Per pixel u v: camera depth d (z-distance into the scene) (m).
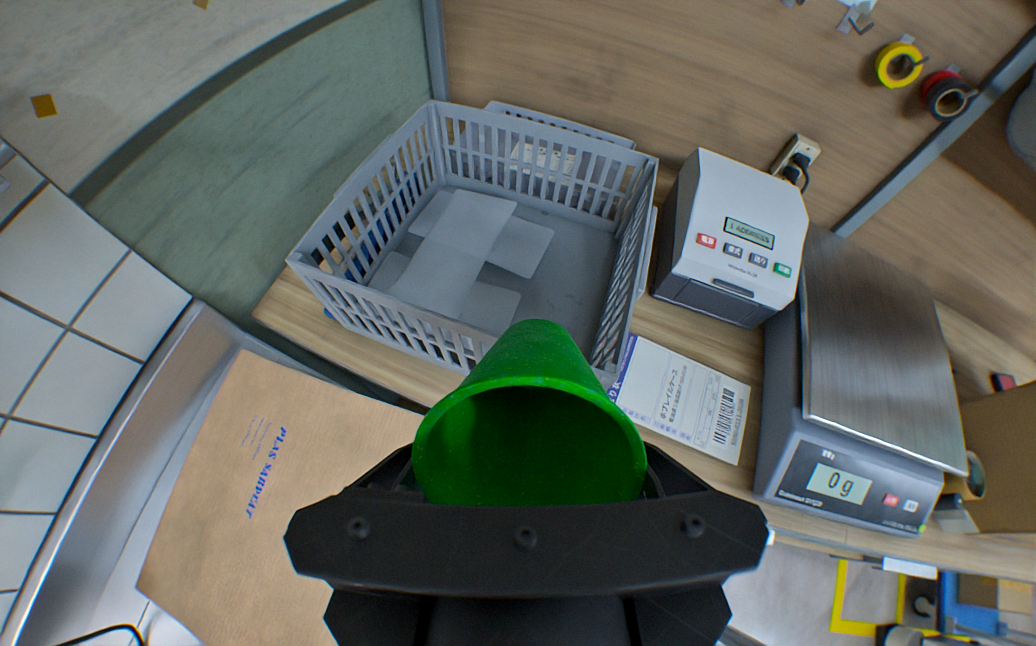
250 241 0.399
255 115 0.332
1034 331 0.455
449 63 0.600
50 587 0.172
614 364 0.266
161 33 0.196
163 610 0.236
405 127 0.395
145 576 0.249
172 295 0.304
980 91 0.262
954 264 0.476
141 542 0.269
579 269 0.495
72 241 0.189
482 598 0.067
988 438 0.341
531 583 0.057
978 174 0.343
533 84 0.588
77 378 0.215
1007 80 0.230
